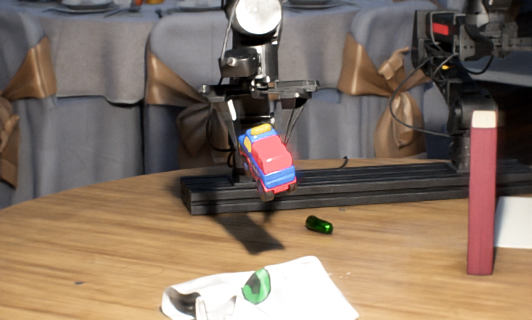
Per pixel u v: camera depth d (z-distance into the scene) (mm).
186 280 2010
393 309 1872
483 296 1920
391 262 2088
